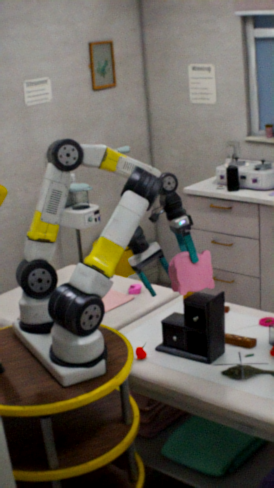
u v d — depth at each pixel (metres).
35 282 2.040
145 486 2.710
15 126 3.734
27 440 1.958
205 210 3.917
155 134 4.603
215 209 3.866
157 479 2.751
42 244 2.047
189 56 4.223
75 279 1.823
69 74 3.983
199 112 4.303
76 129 4.101
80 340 1.808
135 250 2.245
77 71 4.029
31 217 3.932
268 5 3.713
